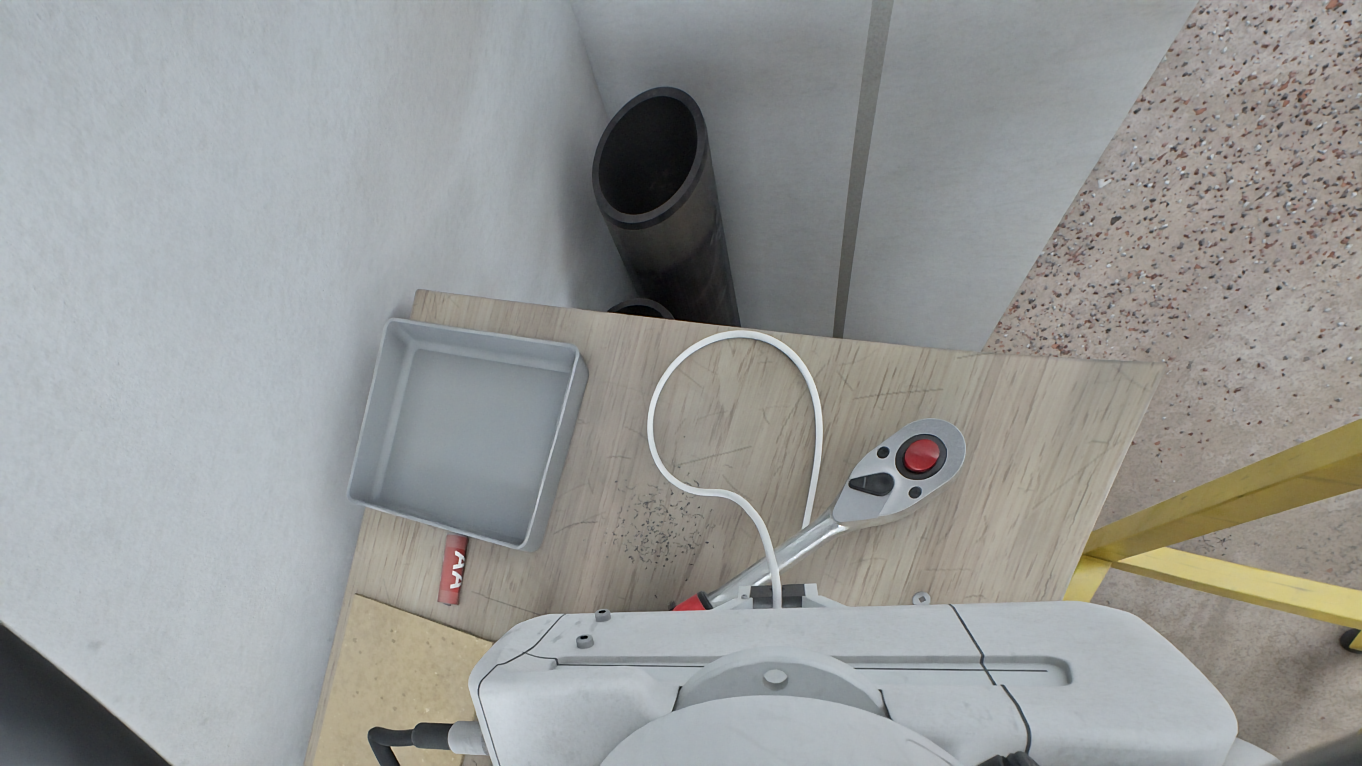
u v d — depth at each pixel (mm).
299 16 308
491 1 408
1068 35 410
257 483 349
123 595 304
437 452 379
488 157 439
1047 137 472
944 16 415
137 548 303
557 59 479
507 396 360
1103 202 897
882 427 289
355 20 332
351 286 367
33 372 253
